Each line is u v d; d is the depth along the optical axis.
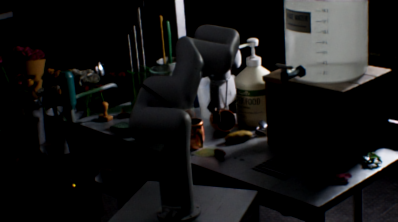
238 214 2.036
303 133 2.680
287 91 2.595
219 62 2.128
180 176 1.984
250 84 2.703
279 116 2.589
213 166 2.459
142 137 1.980
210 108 2.630
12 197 3.792
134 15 2.951
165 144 1.959
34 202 3.876
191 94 2.009
